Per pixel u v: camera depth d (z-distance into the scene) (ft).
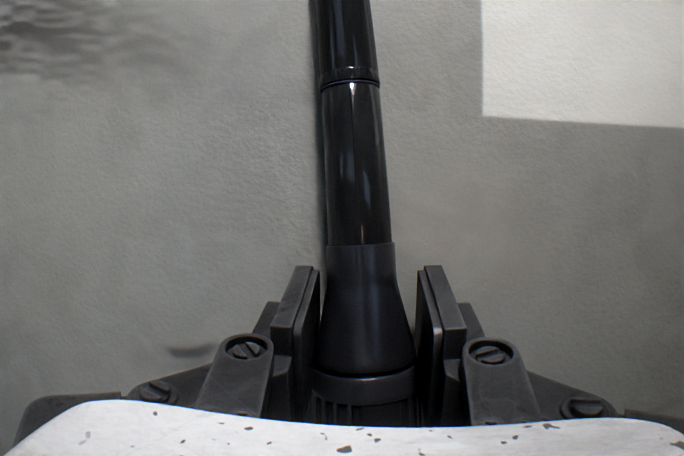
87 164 0.533
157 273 0.466
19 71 0.611
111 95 0.561
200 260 0.463
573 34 0.466
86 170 0.530
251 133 0.506
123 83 0.564
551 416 0.180
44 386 0.434
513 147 0.439
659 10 0.449
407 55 0.501
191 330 0.435
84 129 0.552
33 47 0.621
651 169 0.392
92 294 0.470
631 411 0.171
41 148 0.555
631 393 0.312
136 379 0.423
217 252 0.463
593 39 0.458
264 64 0.533
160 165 0.513
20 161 0.555
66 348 0.449
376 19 0.525
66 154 0.544
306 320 0.310
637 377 0.317
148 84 0.556
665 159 0.391
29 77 0.602
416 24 0.512
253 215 0.471
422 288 0.342
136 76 0.564
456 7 0.509
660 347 0.322
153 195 0.501
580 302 0.364
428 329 0.293
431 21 0.510
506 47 0.479
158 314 0.448
